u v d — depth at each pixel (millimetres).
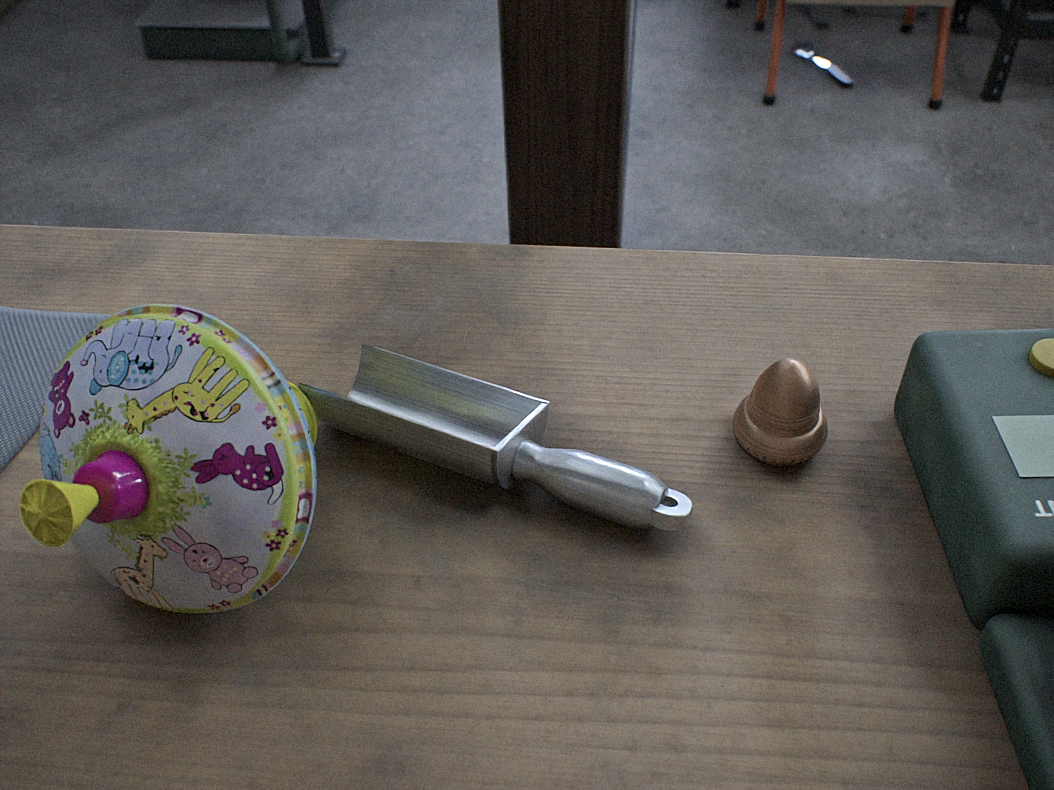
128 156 2288
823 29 2650
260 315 512
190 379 340
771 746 340
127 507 335
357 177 2197
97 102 2476
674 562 395
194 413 338
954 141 2233
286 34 2547
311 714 353
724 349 484
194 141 2328
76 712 356
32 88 2539
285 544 352
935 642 367
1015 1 2192
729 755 338
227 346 345
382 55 2615
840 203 2073
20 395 473
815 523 407
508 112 985
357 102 2439
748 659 364
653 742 342
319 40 2549
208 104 2453
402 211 2098
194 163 2258
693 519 410
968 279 517
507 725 348
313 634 377
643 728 346
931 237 1980
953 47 2556
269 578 366
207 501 341
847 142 2243
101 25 2796
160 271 541
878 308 502
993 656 347
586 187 1035
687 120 2332
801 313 501
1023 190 2088
